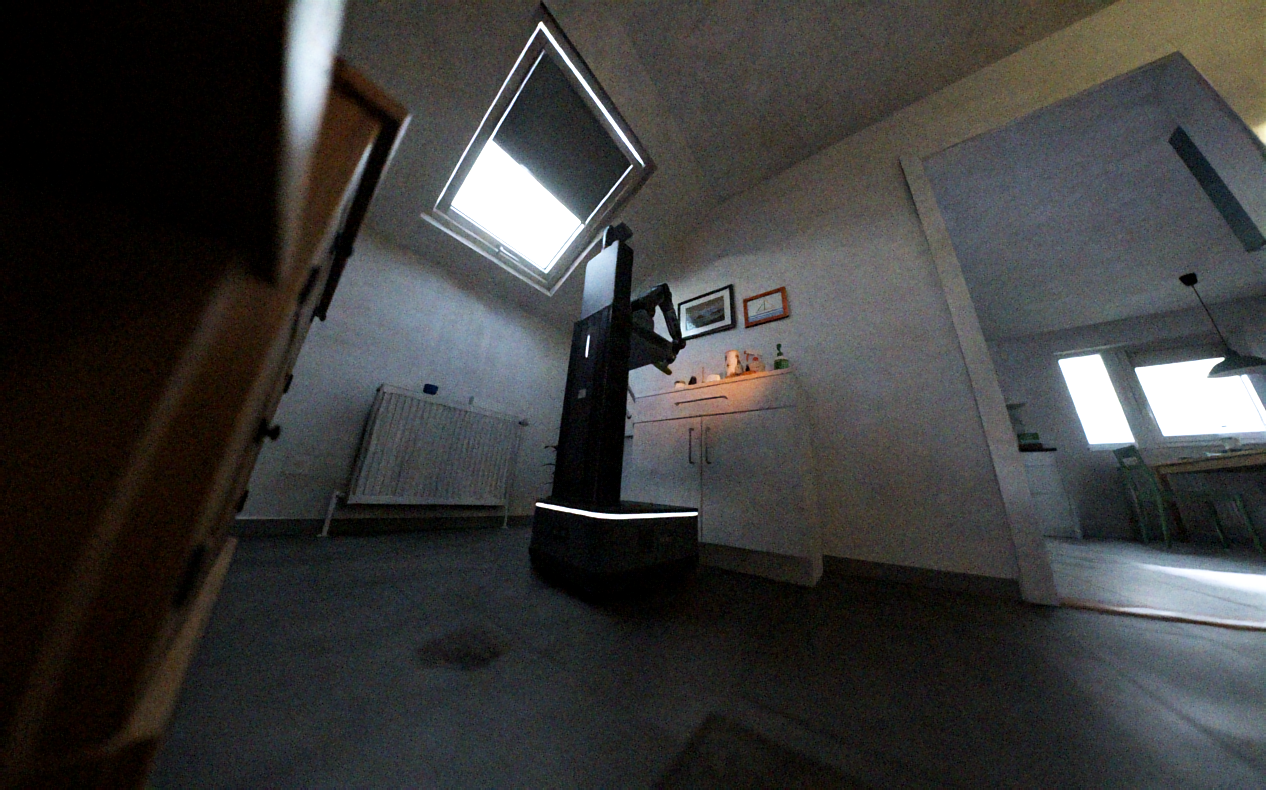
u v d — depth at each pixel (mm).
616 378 1055
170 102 92
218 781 253
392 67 1211
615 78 1502
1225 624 674
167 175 118
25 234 107
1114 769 307
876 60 1398
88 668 189
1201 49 915
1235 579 1133
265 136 103
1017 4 1159
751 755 336
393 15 1109
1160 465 2522
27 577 99
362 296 1546
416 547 1227
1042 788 291
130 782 184
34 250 109
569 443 1068
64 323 113
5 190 104
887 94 1522
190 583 253
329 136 349
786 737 371
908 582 1097
